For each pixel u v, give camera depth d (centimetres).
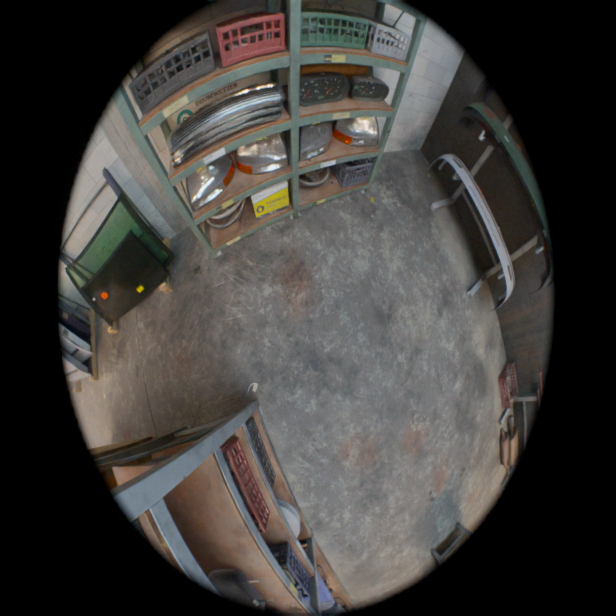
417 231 173.0
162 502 19.6
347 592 78.5
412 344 145.7
